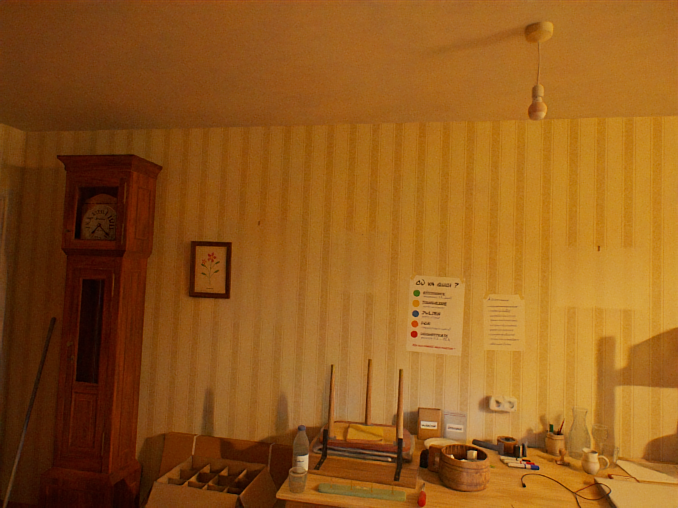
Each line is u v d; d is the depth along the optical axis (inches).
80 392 98.18
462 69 72.35
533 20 58.06
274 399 100.38
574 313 89.74
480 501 66.29
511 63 69.71
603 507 65.97
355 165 99.87
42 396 111.61
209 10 58.72
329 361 98.52
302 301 100.42
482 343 92.71
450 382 93.48
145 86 84.20
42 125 110.51
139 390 105.29
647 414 86.31
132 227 99.18
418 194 96.89
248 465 82.86
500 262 92.93
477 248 93.95
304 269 100.75
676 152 87.89
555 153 92.09
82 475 96.36
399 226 97.28
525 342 91.16
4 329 112.55
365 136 99.81
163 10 59.14
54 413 110.71
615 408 87.40
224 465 83.92
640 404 86.63
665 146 88.32
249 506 71.87
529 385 90.57
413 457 81.58
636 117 89.60
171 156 108.58
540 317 90.89
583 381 88.74
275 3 56.62
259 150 104.38
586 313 89.32
